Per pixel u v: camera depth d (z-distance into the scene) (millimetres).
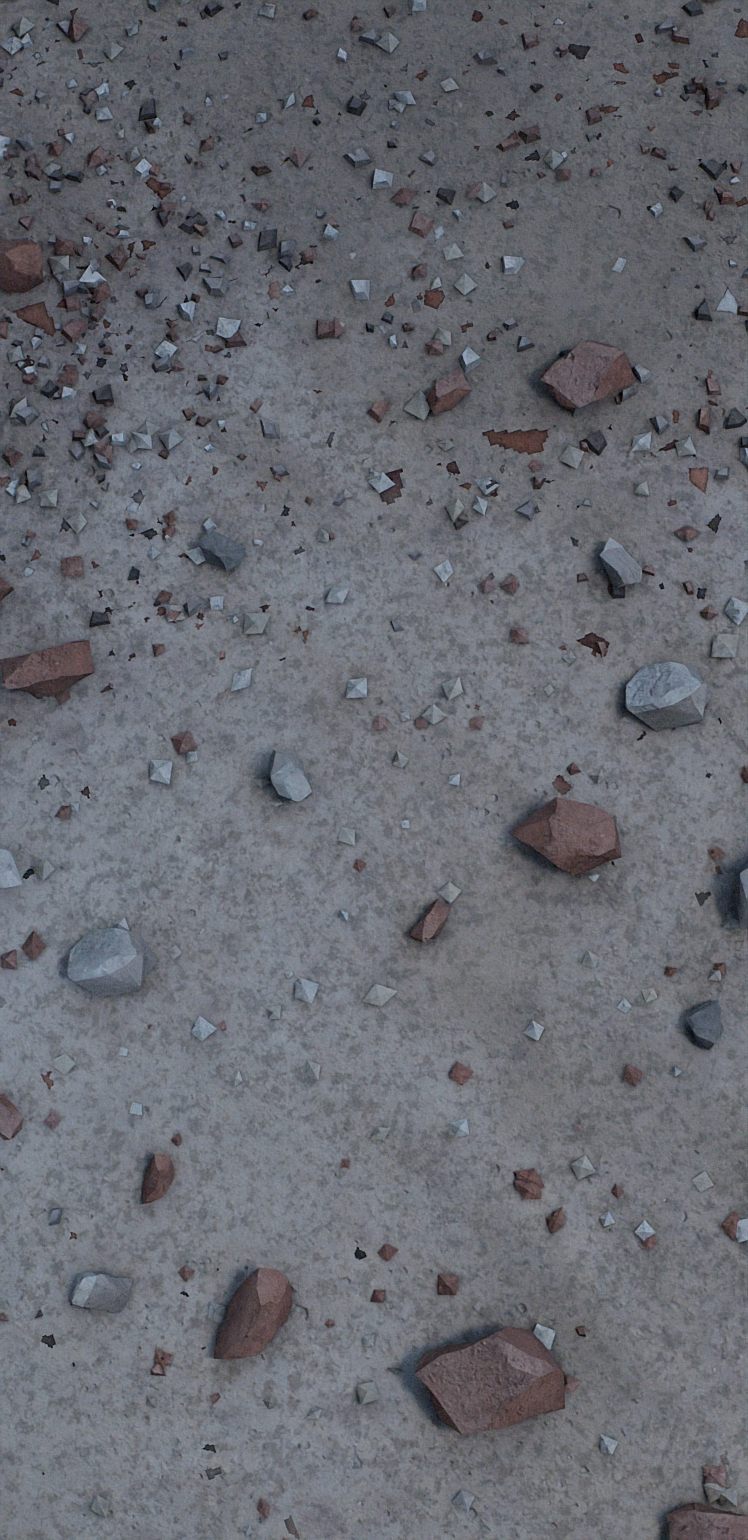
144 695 800
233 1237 780
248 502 808
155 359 814
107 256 818
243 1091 785
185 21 829
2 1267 778
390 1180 782
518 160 824
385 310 817
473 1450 773
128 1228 780
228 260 819
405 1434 773
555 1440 773
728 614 804
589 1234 781
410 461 810
